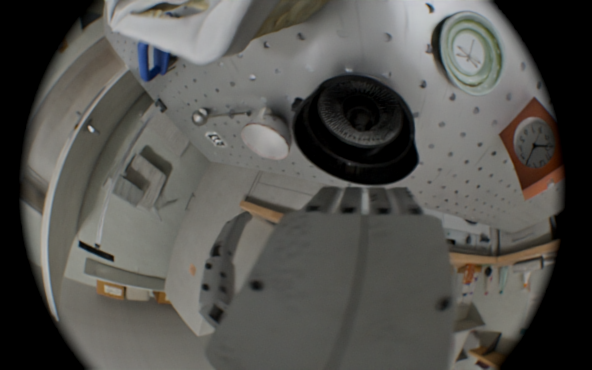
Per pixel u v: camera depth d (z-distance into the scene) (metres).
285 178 0.891
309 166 0.395
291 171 0.458
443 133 0.123
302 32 0.102
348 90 0.159
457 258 0.316
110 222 0.502
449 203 0.229
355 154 0.232
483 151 0.074
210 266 0.064
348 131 0.225
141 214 0.868
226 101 0.261
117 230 0.574
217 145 0.476
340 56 0.120
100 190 0.400
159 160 1.011
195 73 0.189
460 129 0.093
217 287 0.054
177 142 1.097
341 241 0.052
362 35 0.080
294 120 0.154
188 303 0.654
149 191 0.860
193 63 0.163
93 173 0.310
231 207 0.914
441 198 0.237
